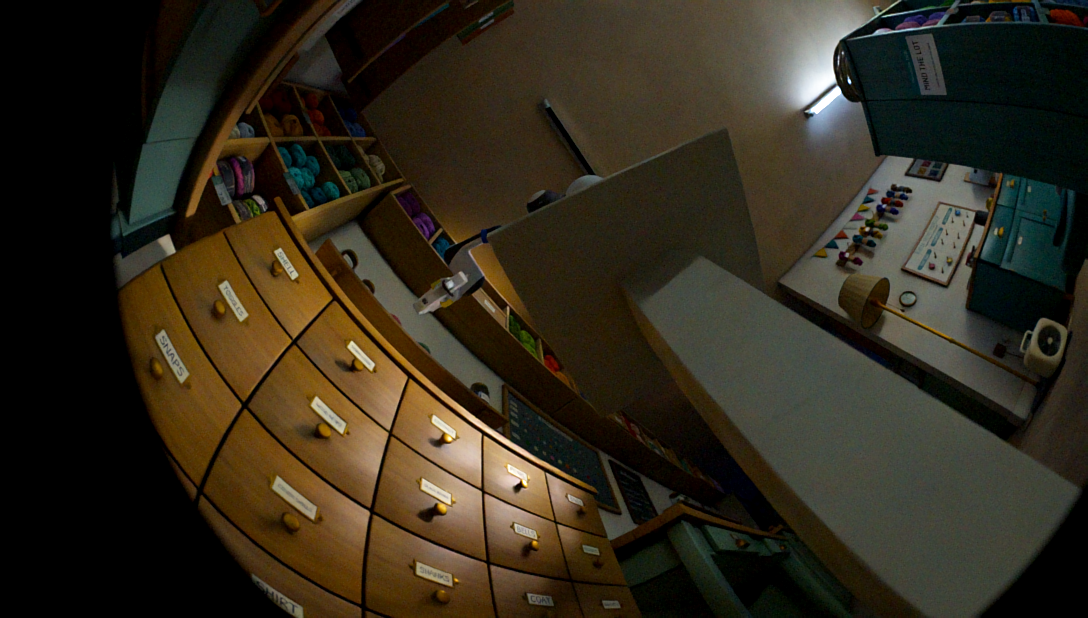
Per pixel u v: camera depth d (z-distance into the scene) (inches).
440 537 9.05
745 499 115.55
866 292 63.82
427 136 60.37
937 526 1.98
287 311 10.08
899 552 2.06
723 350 9.33
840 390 6.27
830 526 3.45
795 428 5.97
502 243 14.00
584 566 14.80
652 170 15.72
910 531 2.31
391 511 8.03
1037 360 18.80
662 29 72.79
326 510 4.82
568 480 24.58
